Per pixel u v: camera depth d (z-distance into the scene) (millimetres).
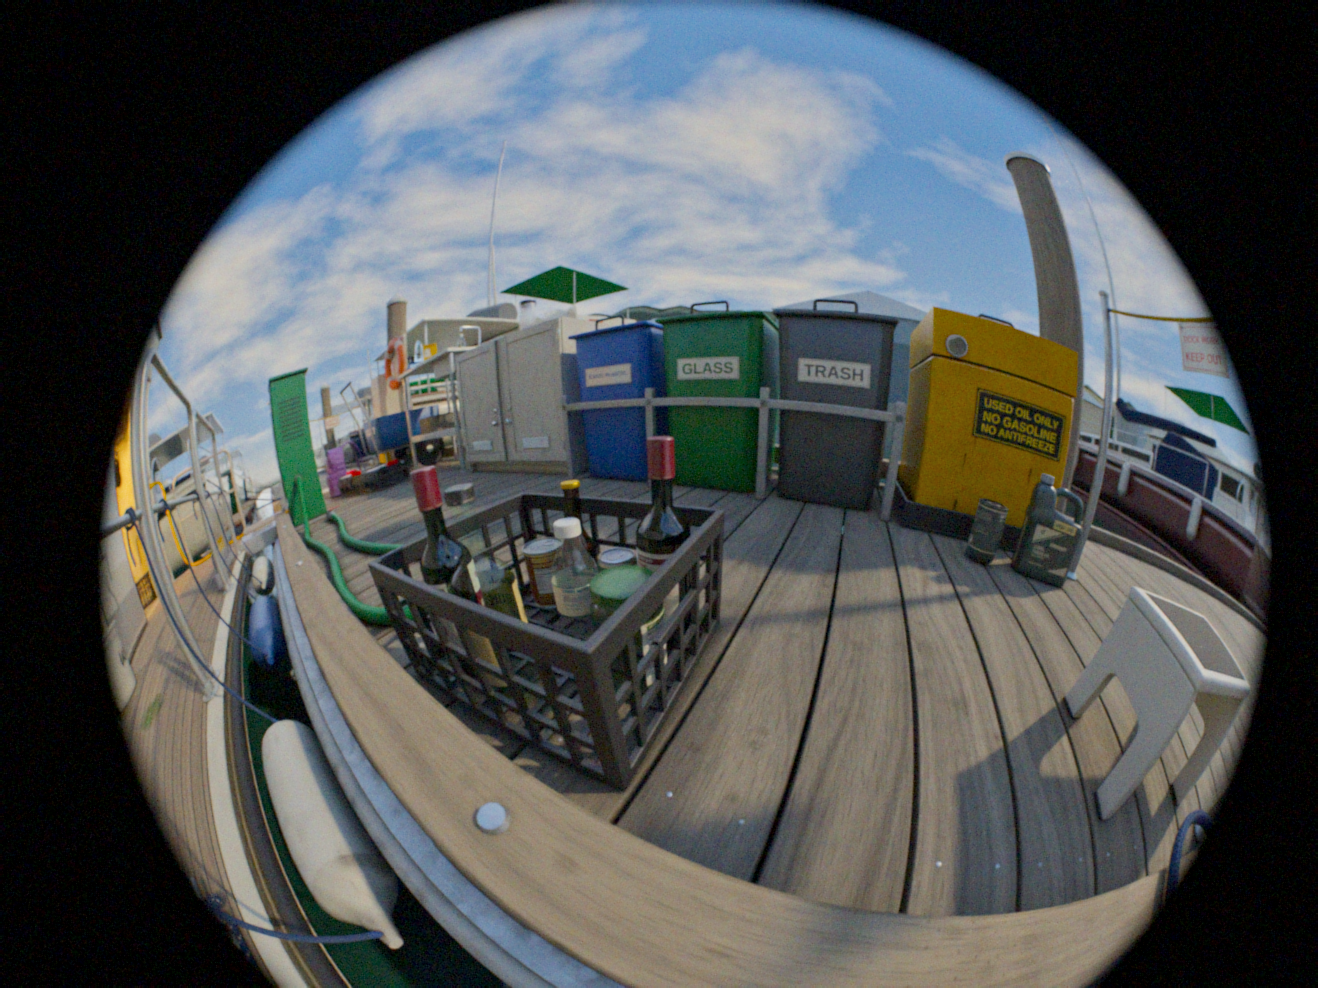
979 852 200
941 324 722
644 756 356
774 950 107
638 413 1355
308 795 246
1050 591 634
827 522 1044
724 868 247
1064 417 620
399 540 990
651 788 327
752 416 1182
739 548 865
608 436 1466
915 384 1068
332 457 1906
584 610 456
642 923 125
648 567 463
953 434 860
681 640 412
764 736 385
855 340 896
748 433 1213
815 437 1111
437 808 170
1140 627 187
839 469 1124
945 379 798
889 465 993
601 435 1479
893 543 902
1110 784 155
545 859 155
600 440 1493
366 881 203
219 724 203
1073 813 177
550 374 1455
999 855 187
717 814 299
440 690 423
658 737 388
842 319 879
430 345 1909
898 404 896
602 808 302
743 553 839
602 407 1354
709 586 493
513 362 1513
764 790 321
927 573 740
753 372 1101
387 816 265
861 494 1127
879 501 1285
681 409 1272
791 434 1143
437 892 225
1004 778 267
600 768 324
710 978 95
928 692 418
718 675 482
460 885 221
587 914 127
